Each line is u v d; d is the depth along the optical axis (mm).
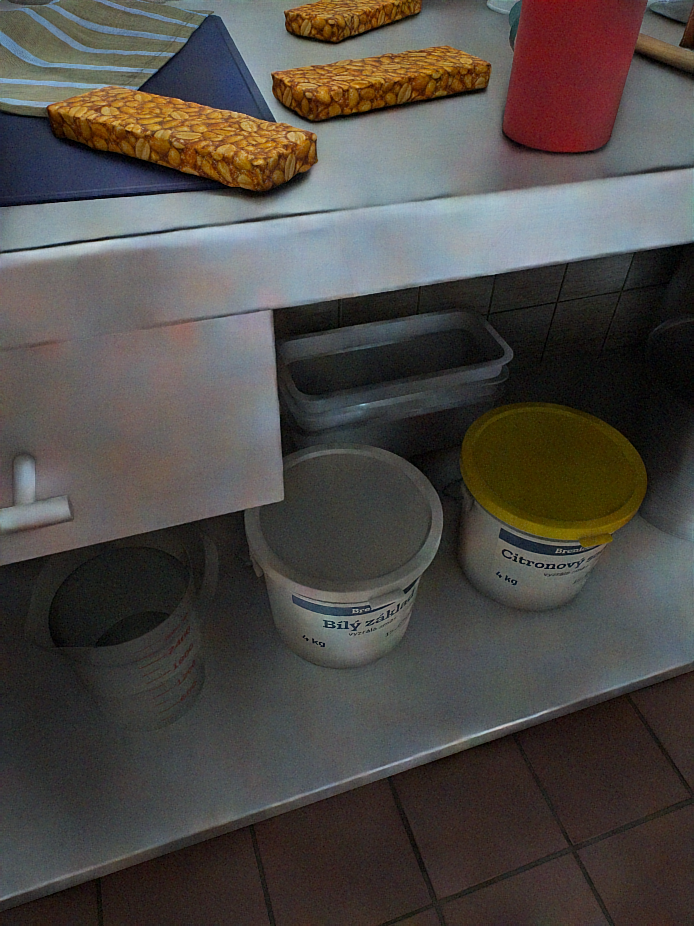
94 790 754
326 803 938
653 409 943
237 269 268
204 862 883
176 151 278
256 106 351
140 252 251
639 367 1348
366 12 462
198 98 358
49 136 314
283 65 411
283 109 354
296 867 881
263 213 265
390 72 357
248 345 323
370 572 733
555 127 310
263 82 386
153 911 843
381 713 825
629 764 986
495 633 909
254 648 884
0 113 334
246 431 360
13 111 331
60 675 850
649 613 937
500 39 469
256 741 797
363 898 858
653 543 1027
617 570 989
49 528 361
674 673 894
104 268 250
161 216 261
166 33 439
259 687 845
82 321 261
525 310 1313
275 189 282
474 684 855
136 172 286
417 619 921
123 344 302
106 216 260
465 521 919
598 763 986
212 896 856
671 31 499
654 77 413
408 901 857
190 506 384
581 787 961
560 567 853
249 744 794
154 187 276
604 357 1370
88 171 286
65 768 770
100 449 336
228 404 344
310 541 761
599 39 284
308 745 795
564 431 905
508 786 960
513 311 1305
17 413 308
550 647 896
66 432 323
